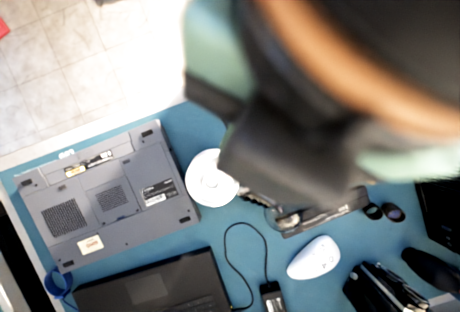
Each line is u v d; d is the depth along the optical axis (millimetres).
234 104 63
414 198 408
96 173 381
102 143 375
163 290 411
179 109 396
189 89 68
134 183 382
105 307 417
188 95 72
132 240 394
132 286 411
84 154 378
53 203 389
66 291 433
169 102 397
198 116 397
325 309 437
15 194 419
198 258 403
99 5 1179
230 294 436
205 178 319
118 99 1235
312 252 399
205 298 411
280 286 433
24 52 1214
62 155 409
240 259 428
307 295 434
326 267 397
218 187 319
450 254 420
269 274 430
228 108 67
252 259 427
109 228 392
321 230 418
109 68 1217
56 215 391
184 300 413
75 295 415
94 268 434
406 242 418
